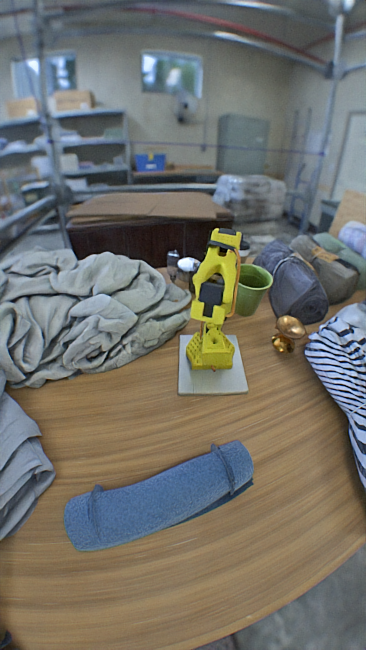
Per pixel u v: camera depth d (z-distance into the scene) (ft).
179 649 0.243
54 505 0.605
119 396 1.121
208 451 0.888
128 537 0.488
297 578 0.411
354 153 7.968
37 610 0.268
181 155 11.743
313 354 1.176
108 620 0.299
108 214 2.912
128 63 8.367
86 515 0.502
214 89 10.142
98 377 1.213
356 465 0.743
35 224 4.452
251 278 1.845
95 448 0.857
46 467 0.657
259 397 1.141
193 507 0.600
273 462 0.826
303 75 9.517
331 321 1.240
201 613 0.344
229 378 1.217
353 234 2.258
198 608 0.358
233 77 9.974
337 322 1.167
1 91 7.041
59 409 0.998
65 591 0.350
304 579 0.402
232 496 0.685
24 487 0.573
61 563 0.428
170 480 0.650
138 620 0.314
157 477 0.671
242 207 4.320
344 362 0.968
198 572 0.464
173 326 1.476
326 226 6.031
